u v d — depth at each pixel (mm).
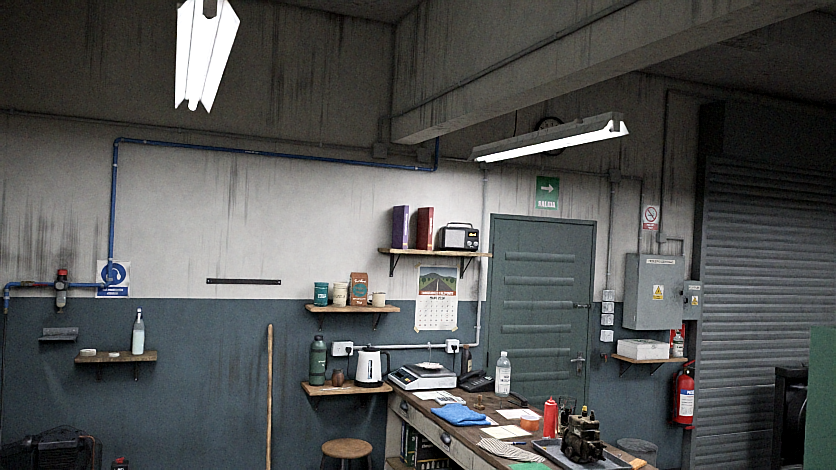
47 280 3162
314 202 3684
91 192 3230
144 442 3357
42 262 3152
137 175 3312
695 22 1606
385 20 3787
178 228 3397
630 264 4543
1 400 2954
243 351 3546
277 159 3594
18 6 3086
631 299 4517
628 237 4599
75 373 3221
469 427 2939
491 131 4133
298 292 3660
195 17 1502
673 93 4733
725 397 4940
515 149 3072
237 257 3521
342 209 3751
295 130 3630
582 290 4452
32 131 3122
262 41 3546
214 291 3477
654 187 4683
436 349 4015
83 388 3237
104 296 3264
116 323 3290
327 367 3739
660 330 4740
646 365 4695
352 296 3678
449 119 3027
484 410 3248
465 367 3846
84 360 3077
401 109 3681
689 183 4817
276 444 3632
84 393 3239
